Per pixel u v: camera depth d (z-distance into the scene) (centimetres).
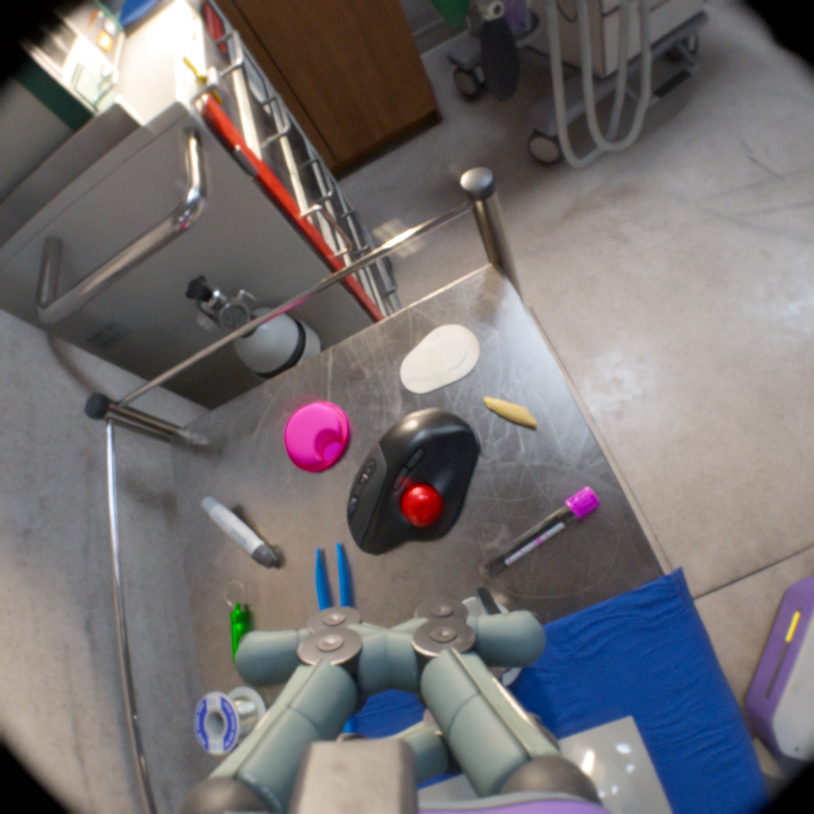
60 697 33.9
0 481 37.5
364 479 37.3
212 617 42.5
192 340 75.6
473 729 8.8
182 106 44.4
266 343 67.2
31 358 45.8
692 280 119.5
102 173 47.2
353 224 121.8
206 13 69.8
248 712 36.7
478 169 35.8
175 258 60.7
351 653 11.5
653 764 27.4
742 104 130.5
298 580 40.7
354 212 107.3
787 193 117.0
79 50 44.3
